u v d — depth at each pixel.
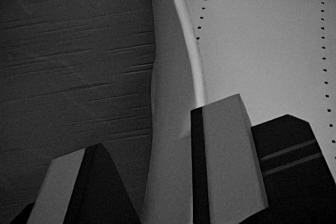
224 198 0.071
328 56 0.156
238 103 0.094
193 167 0.081
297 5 0.169
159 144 0.124
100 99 0.210
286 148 0.086
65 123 0.210
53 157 0.211
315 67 0.154
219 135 0.087
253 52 0.156
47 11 0.208
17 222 0.096
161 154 0.120
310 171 0.079
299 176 0.079
